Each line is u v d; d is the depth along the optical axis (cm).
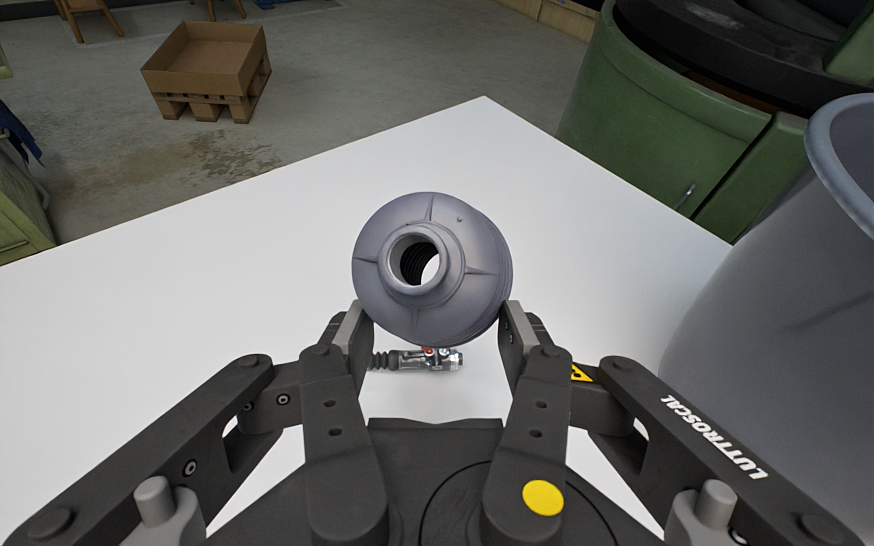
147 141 177.0
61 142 170.7
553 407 8.1
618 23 141.7
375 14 306.2
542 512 5.6
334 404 8.4
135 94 200.6
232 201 53.4
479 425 8.6
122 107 192.1
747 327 26.7
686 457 7.8
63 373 36.6
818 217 21.9
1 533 28.8
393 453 7.7
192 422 8.4
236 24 210.6
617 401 10.2
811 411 23.1
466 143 68.3
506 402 39.0
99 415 34.6
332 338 12.8
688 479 7.8
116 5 265.1
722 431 8.2
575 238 55.4
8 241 109.2
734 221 94.7
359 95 222.5
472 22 316.0
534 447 7.1
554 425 7.6
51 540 5.9
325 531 5.3
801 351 22.9
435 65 257.7
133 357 38.2
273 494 6.8
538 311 46.6
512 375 12.7
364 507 5.7
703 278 52.8
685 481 7.9
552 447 7.1
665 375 38.4
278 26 273.1
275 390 10.3
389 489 6.9
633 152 104.3
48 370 36.6
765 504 6.6
